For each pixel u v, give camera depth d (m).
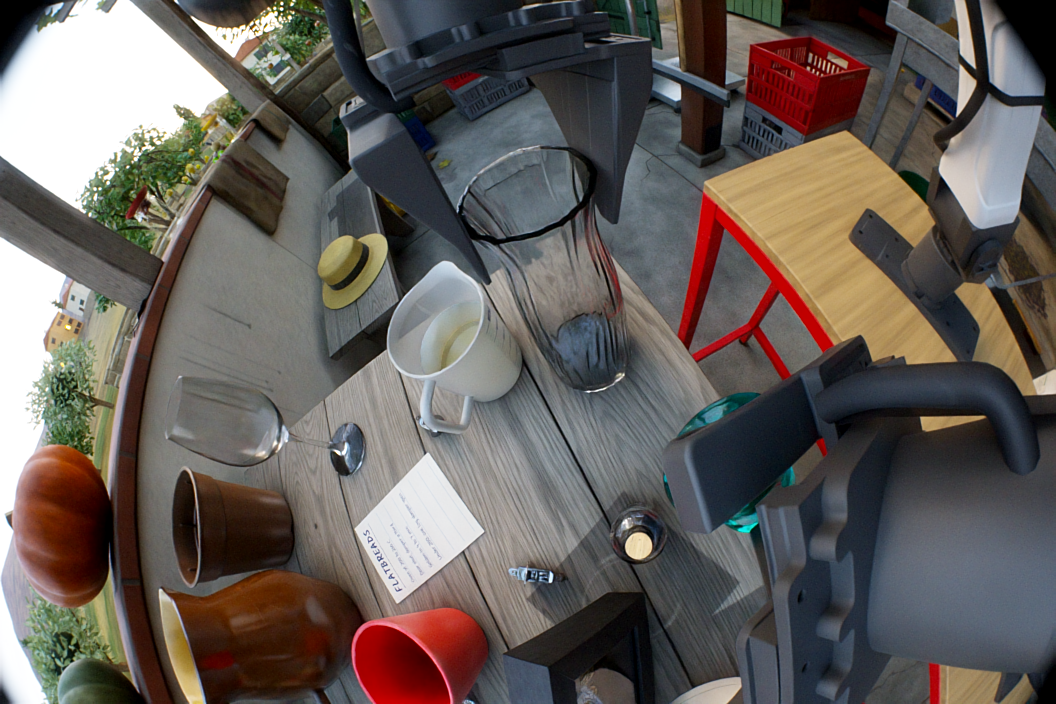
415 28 0.067
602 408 0.297
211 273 0.597
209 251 0.605
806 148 0.263
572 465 0.291
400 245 1.647
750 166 0.284
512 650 0.159
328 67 1.367
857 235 0.211
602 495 0.275
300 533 0.380
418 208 0.101
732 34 1.450
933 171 0.091
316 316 0.999
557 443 0.301
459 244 0.120
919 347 0.171
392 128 0.081
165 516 0.300
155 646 0.167
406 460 0.351
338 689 0.290
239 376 0.592
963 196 0.069
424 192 0.097
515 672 0.146
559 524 0.279
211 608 0.170
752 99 0.854
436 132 1.992
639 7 1.275
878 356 0.190
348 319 0.922
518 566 0.278
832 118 0.686
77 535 0.135
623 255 1.177
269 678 0.167
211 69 0.819
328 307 0.979
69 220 0.194
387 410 0.380
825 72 0.654
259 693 0.155
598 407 0.299
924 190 0.547
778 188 0.265
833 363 0.069
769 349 0.788
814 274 0.231
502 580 0.279
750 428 0.064
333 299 0.971
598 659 0.161
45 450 0.130
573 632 0.175
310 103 1.521
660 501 0.256
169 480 0.336
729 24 1.513
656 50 1.592
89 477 0.196
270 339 0.742
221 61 0.826
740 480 0.060
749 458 0.062
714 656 0.195
